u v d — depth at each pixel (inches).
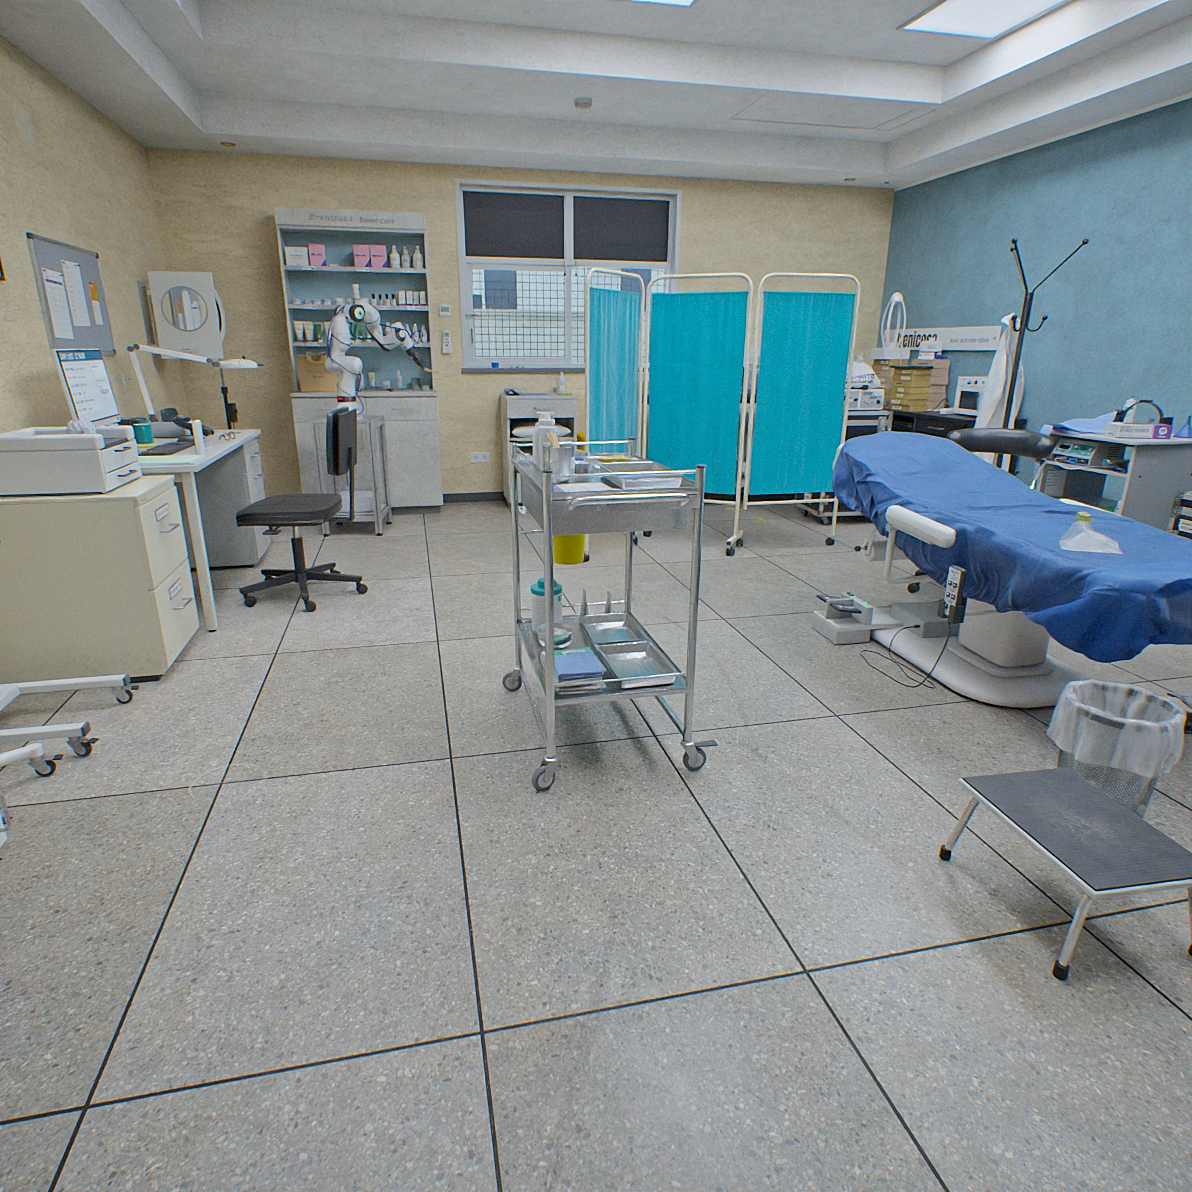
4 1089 51.04
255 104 184.74
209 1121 48.99
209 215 205.79
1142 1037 55.24
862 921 66.31
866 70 179.57
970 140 189.65
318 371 208.42
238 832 78.09
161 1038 54.84
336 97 182.91
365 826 79.15
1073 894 69.70
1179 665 120.34
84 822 79.63
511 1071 52.45
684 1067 52.79
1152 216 162.31
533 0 149.41
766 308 169.83
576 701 83.36
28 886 70.18
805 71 176.62
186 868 72.72
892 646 123.97
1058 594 88.71
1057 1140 48.02
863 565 175.07
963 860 74.27
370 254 216.39
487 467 243.37
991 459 185.37
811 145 216.76
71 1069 52.47
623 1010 57.31
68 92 151.98
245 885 70.43
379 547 189.03
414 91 178.38
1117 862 60.61
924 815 81.40
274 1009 57.28
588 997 58.45
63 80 148.21
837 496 134.32
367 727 99.72
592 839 77.21
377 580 162.37
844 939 64.28
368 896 69.08
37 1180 45.49
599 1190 45.07
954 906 68.14
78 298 148.85
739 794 85.10
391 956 62.30
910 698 108.61
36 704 105.73
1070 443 158.48
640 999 58.29
